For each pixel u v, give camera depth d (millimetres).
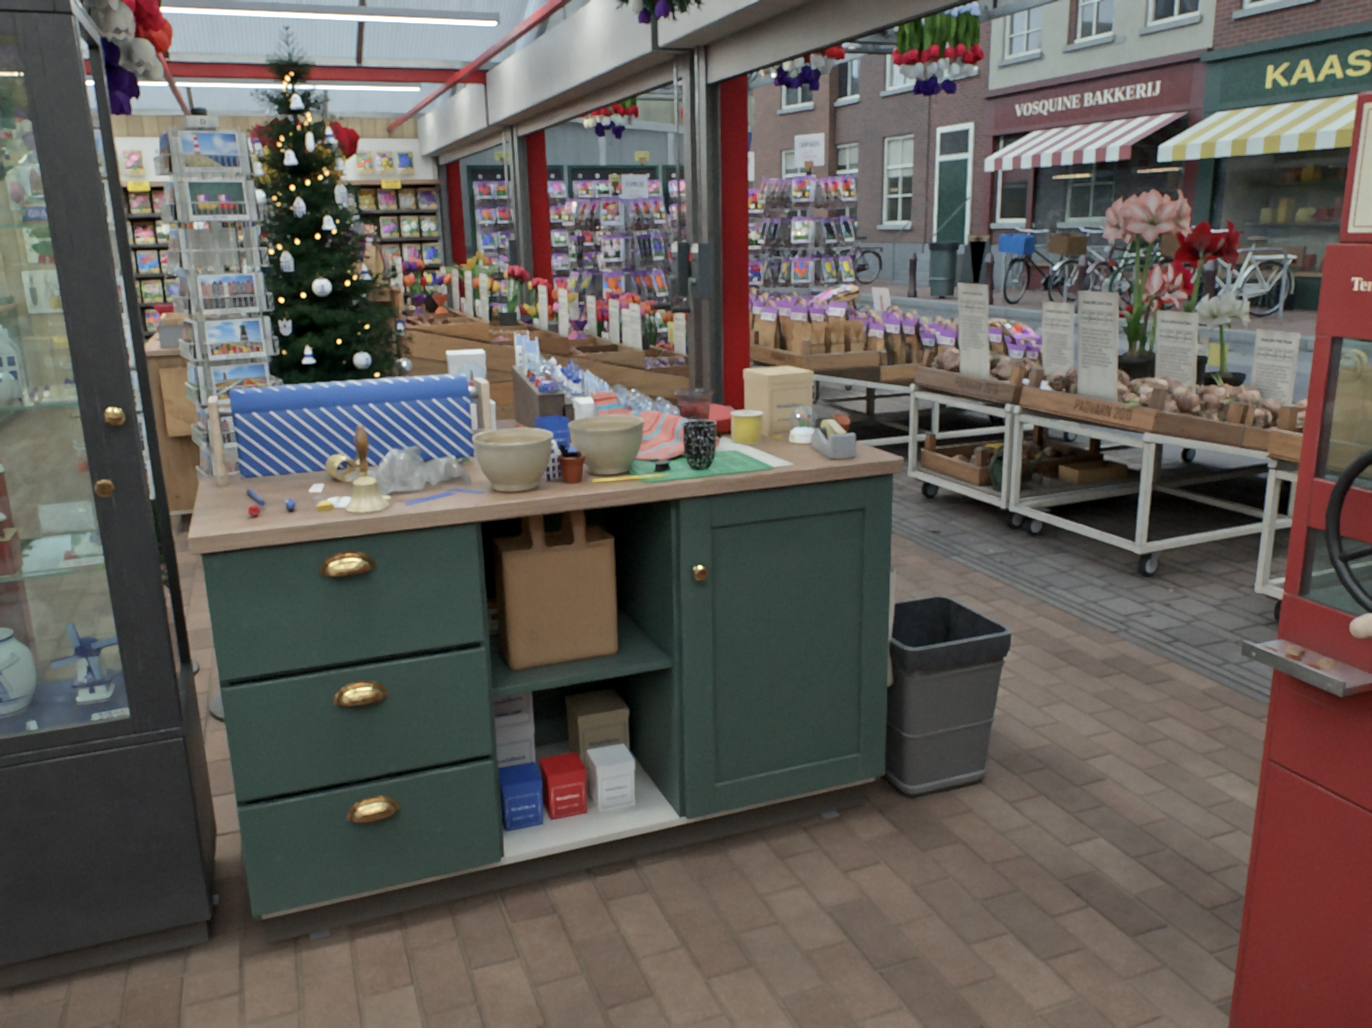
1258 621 3876
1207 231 5099
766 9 3515
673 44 4156
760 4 3433
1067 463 5385
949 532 5063
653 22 4274
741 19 3678
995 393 4975
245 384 3089
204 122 2955
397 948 2216
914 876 2419
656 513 2383
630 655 2422
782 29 3618
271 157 3710
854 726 2578
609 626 2405
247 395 2293
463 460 2464
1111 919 2256
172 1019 2030
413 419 2406
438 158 10148
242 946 2238
